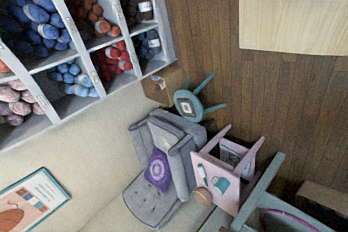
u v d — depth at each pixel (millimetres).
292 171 1473
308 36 295
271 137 1443
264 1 311
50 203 1614
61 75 1259
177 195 1780
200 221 1761
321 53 295
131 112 1949
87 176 1798
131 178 2219
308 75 1044
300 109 1175
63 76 1307
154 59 1773
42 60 1138
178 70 1703
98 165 1851
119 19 1229
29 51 1107
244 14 343
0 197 1383
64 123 1514
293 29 304
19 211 1484
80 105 1266
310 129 1197
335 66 945
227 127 1649
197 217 1795
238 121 1590
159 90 1939
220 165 1342
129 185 2015
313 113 1132
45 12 982
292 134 1305
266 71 1198
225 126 1734
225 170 1259
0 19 1031
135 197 1883
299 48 312
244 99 1429
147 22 1578
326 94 1033
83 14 1237
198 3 1274
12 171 1373
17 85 984
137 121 2038
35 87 1012
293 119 1242
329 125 1107
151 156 1982
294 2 286
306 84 1075
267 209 1301
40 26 1027
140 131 1867
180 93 1479
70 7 1181
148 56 1677
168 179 1797
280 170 1555
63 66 1250
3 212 1428
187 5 1341
